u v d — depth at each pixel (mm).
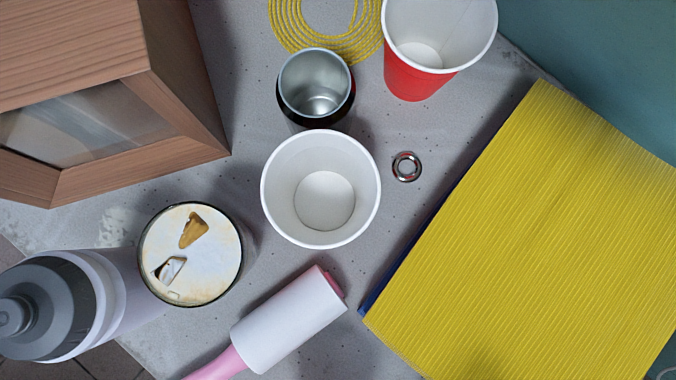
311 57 406
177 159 473
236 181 482
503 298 402
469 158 484
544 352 398
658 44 368
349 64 489
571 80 482
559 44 451
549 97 425
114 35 297
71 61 293
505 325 401
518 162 417
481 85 491
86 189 473
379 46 492
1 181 400
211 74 492
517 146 420
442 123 488
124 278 352
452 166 483
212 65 493
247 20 498
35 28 302
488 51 494
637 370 403
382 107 489
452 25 433
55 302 291
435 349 401
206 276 354
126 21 299
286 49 492
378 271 474
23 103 287
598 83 456
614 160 415
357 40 492
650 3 343
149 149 458
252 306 471
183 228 357
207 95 451
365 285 473
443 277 408
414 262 413
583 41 424
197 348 467
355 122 488
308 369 466
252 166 484
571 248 405
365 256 475
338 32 496
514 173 416
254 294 472
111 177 470
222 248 356
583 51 435
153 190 482
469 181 419
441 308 405
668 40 358
